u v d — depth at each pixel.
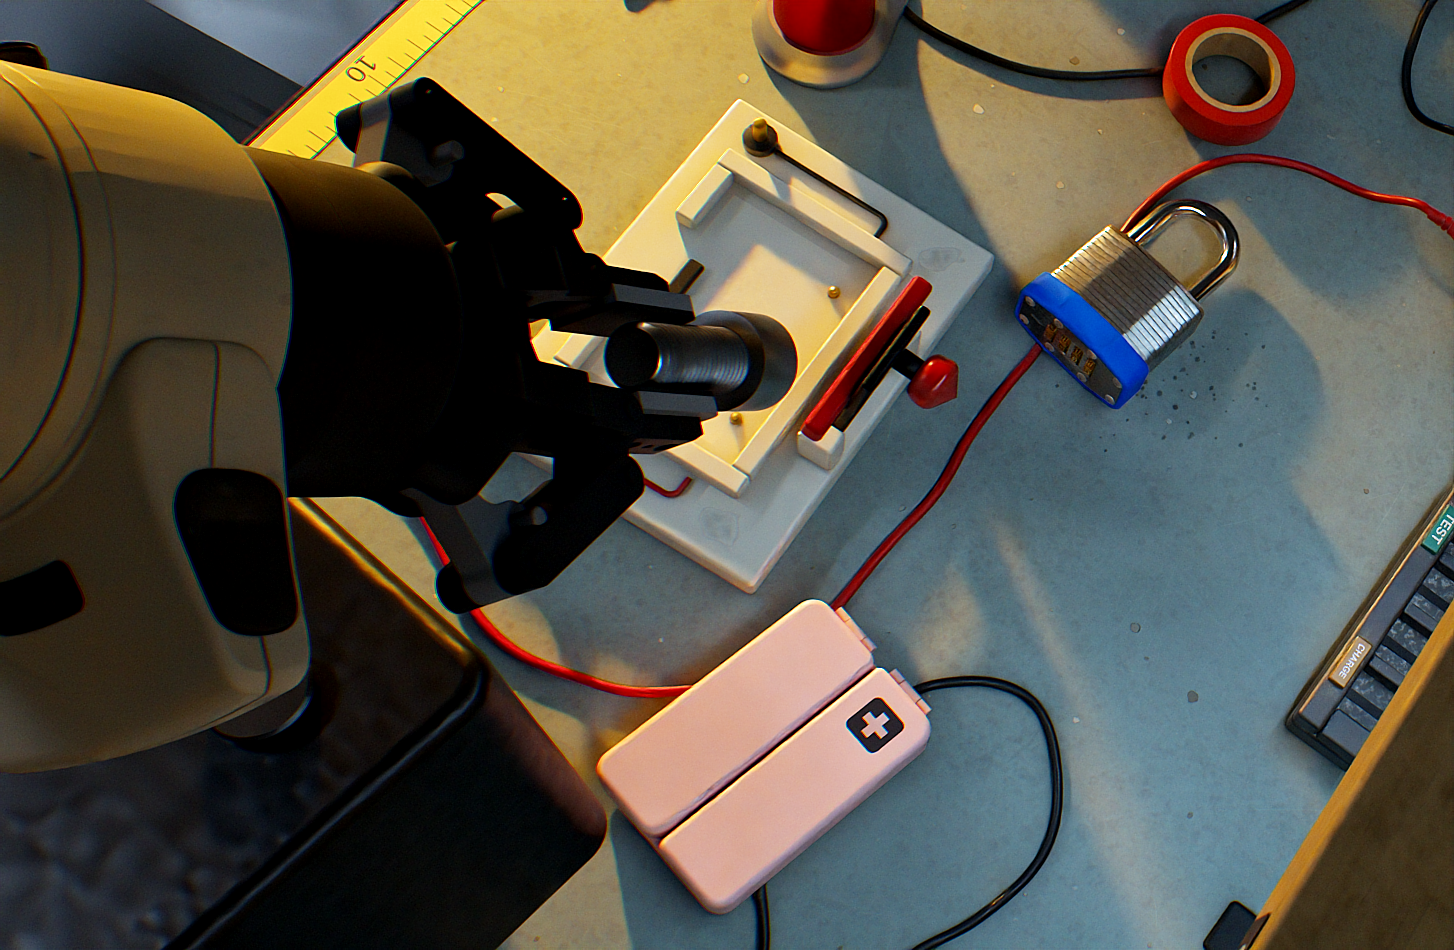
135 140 0.365
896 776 0.696
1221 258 0.783
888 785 0.694
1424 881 0.302
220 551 0.365
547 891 0.615
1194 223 0.804
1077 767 0.713
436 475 0.456
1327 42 0.851
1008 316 0.768
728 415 0.710
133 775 0.504
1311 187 0.824
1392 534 0.777
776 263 0.735
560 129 0.749
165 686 0.362
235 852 0.496
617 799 0.650
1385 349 0.806
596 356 0.705
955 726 0.707
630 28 0.771
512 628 0.681
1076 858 0.702
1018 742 0.711
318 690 0.516
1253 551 0.760
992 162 0.790
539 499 0.512
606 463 0.514
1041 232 0.785
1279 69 0.815
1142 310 0.751
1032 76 0.809
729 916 0.666
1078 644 0.729
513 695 0.549
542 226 0.523
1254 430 0.778
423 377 0.430
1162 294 0.757
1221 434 0.774
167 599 0.358
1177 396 0.775
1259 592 0.755
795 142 0.754
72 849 0.494
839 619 0.689
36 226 0.336
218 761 0.508
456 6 0.755
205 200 0.372
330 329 0.403
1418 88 0.855
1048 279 0.745
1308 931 0.295
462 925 0.585
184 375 0.361
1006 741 0.710
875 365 0.660
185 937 0.485
